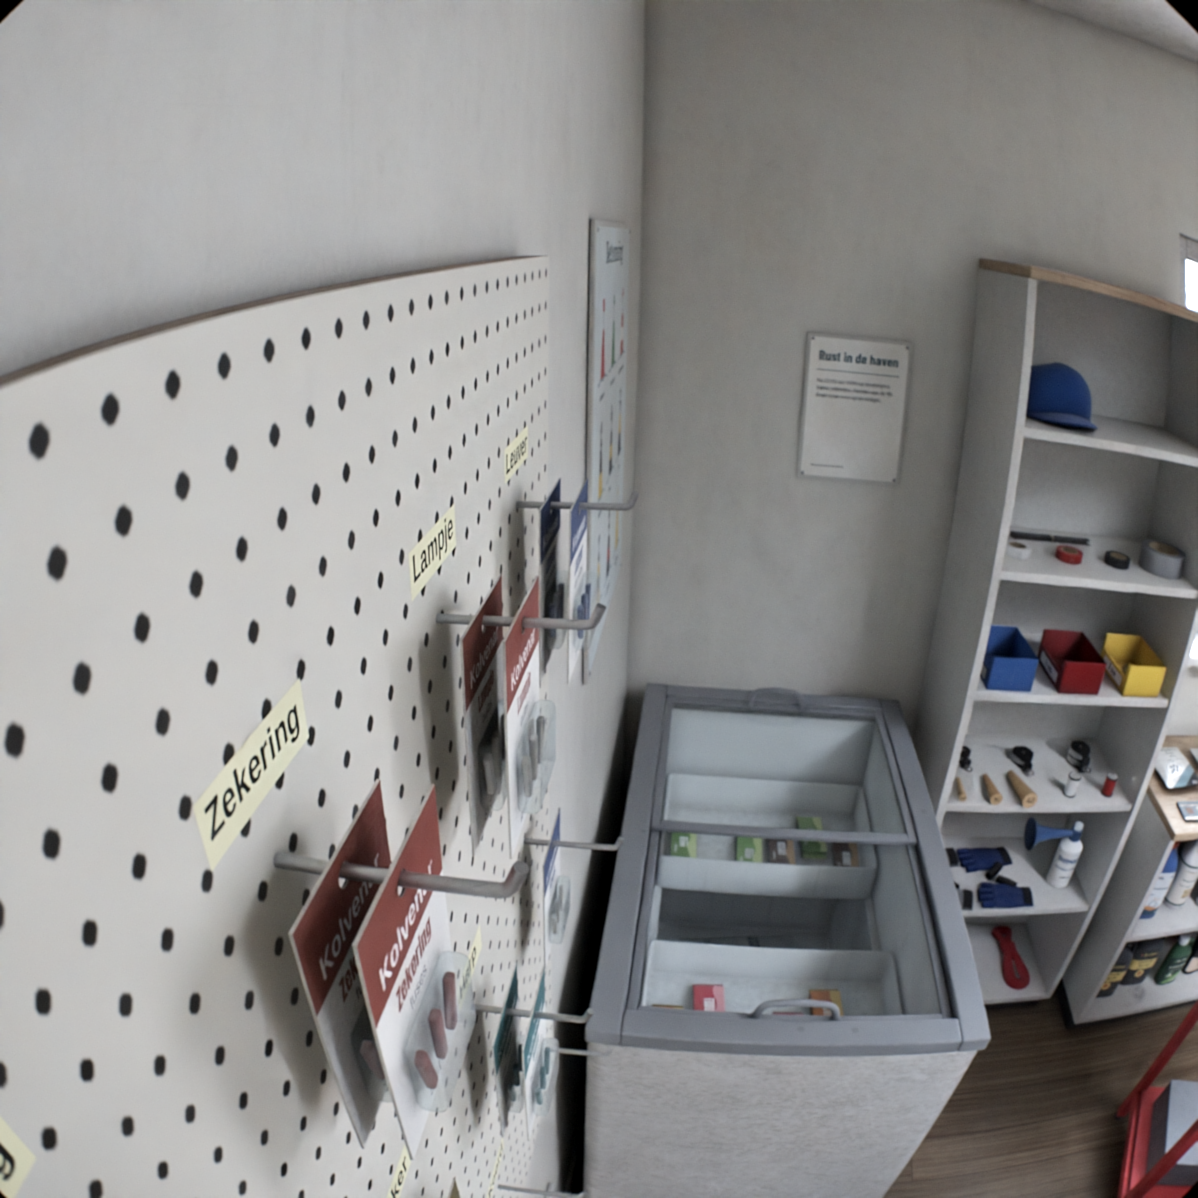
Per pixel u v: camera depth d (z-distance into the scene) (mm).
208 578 208
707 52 1495
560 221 782
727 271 1685
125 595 172
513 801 416
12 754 133
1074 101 1373
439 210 432
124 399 164
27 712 138
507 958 648
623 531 1700
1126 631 1835
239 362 212
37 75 122
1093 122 1384
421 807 266
